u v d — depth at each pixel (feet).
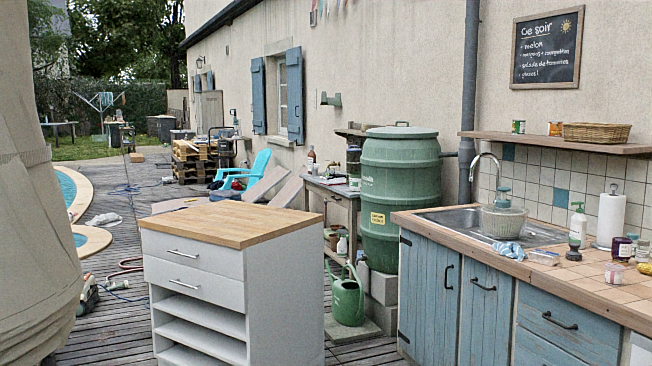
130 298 13.237
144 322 11.820
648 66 7.090
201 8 39.797
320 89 18.307
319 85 18.367
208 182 31.110
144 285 14.132
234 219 8.885
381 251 10.993
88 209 23.941
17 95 2.841
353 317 11.187
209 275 8.097
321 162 18.736
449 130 11.419
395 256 10.889
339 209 17.509
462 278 8.150
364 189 11.182
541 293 6.524
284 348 8.655
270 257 8.121
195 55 44.287
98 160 42.505
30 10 52.459
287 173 20.010
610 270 5.910
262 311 8.087
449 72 11.264
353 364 9.911
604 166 7.740
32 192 2.848
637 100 7.275
